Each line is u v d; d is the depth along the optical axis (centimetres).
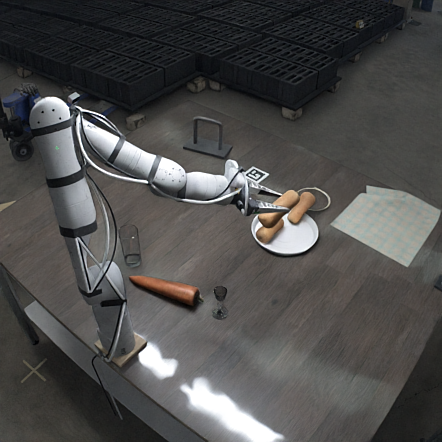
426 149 363.3
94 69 377.0
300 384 124.4
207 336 135.9
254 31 468.7
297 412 117.7
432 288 151.3
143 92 366.2
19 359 208.9
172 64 380.1
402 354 131.6
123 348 125.5
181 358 129.7
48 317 202.9
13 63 445.8
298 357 131.2
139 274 152.8
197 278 152.7
